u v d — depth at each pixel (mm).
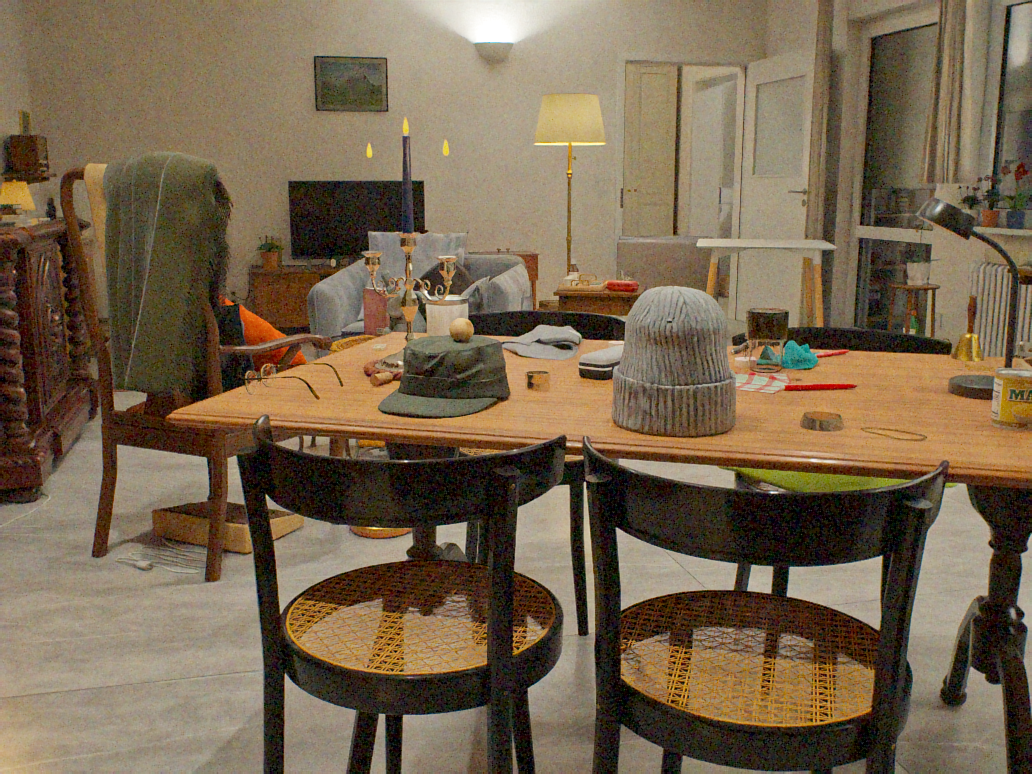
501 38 7399
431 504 1293
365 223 7189
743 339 2350
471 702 1382
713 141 9376
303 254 7125
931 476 1207
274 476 1369
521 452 1328
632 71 9324
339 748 2008
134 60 6827
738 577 2554
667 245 6807
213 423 1585
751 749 1231
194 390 3004
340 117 7229
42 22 6645
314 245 7132
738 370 1941
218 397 1701
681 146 9575
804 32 7331
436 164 7461
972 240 5702
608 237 7896
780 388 1764
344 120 7240
